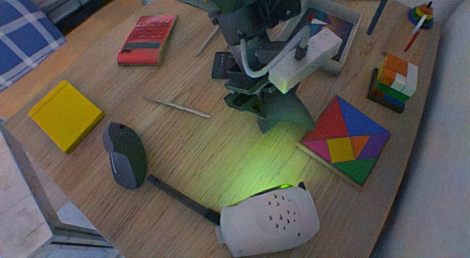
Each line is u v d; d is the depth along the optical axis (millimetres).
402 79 395
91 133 400
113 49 493
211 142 403
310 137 401
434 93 485
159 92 443
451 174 275
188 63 477
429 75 499
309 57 247
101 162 378
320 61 260
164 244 328
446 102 400
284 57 246
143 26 507
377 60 506
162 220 344
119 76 459
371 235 344
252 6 300
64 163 372
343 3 597
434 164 336
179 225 342
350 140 403
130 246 323
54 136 379
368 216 357
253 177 380
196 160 388
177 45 499
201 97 441
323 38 257
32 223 378
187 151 394
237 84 353
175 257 321
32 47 1059
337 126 412
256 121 424
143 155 370
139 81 454
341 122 416
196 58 483
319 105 444
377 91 436
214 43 504
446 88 429
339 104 436
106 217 339
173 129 411
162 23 515
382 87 422
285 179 381
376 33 549
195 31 520
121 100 433
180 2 570
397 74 400
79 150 385
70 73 461
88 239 477
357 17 541
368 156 390
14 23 972
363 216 357
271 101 388
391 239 337
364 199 369
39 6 1058
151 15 533
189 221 346
